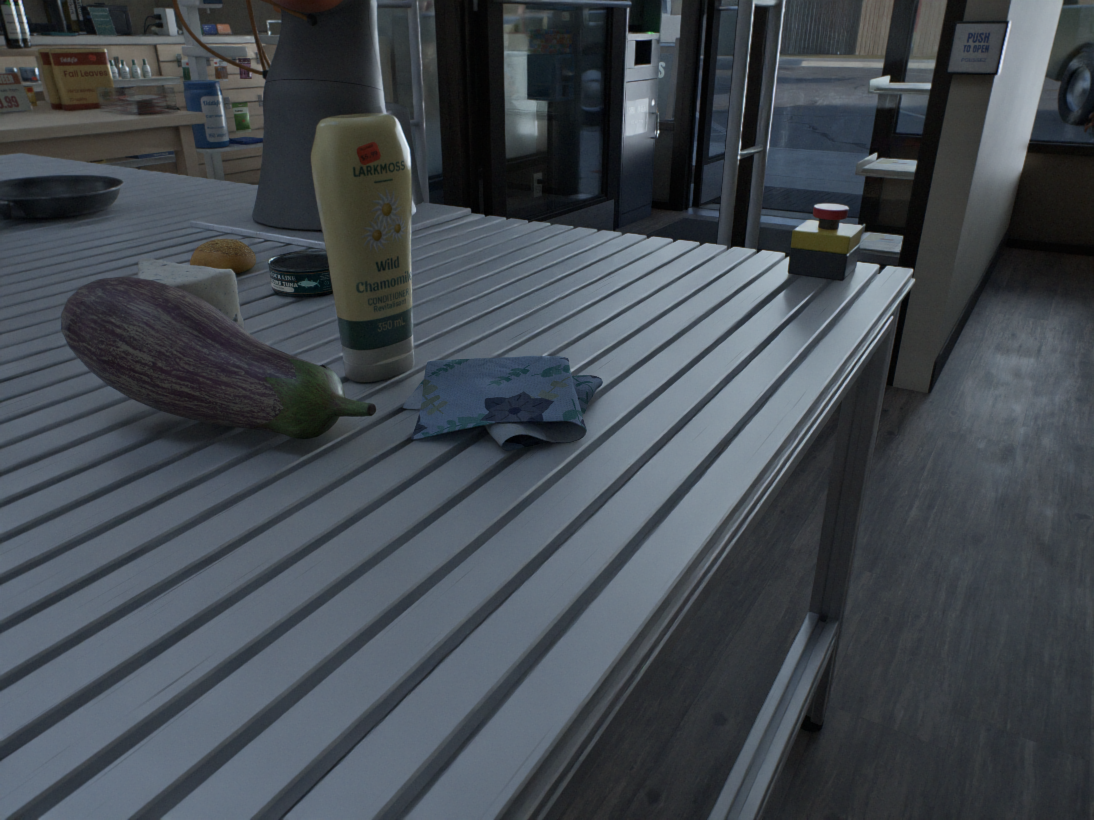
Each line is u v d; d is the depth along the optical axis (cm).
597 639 42.6
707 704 140.3
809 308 92.6
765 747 104.4
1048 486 207.4
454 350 80.7
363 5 121.0
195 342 61.5
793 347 81.4
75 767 35.4
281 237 118.3
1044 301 345.2
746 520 61.9
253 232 120.7
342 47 119.8
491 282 101.3
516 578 48.1
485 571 47.9
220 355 61.4
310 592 46.1
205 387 60.7
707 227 465.5
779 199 539.6
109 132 231.4
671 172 503.4
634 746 132.1
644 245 118.7
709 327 86.7
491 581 47.0
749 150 241.8
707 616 161.0
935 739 134.0
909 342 256.7
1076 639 156.1
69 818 33.2
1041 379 269.6
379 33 374.4
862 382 111.7
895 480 209.5
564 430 63.6
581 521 54.3
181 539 50.7
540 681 39.9
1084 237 413.9
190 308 63.5
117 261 108.8
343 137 64.2
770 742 105.1
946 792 124.9
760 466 59.4
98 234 122.2
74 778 35.3
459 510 53.9
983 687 144.6
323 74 117.2
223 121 279.2
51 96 253.6
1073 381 268.2
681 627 52.2
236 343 62.6
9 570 48.0
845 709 139.6
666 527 52.2
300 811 33.4
